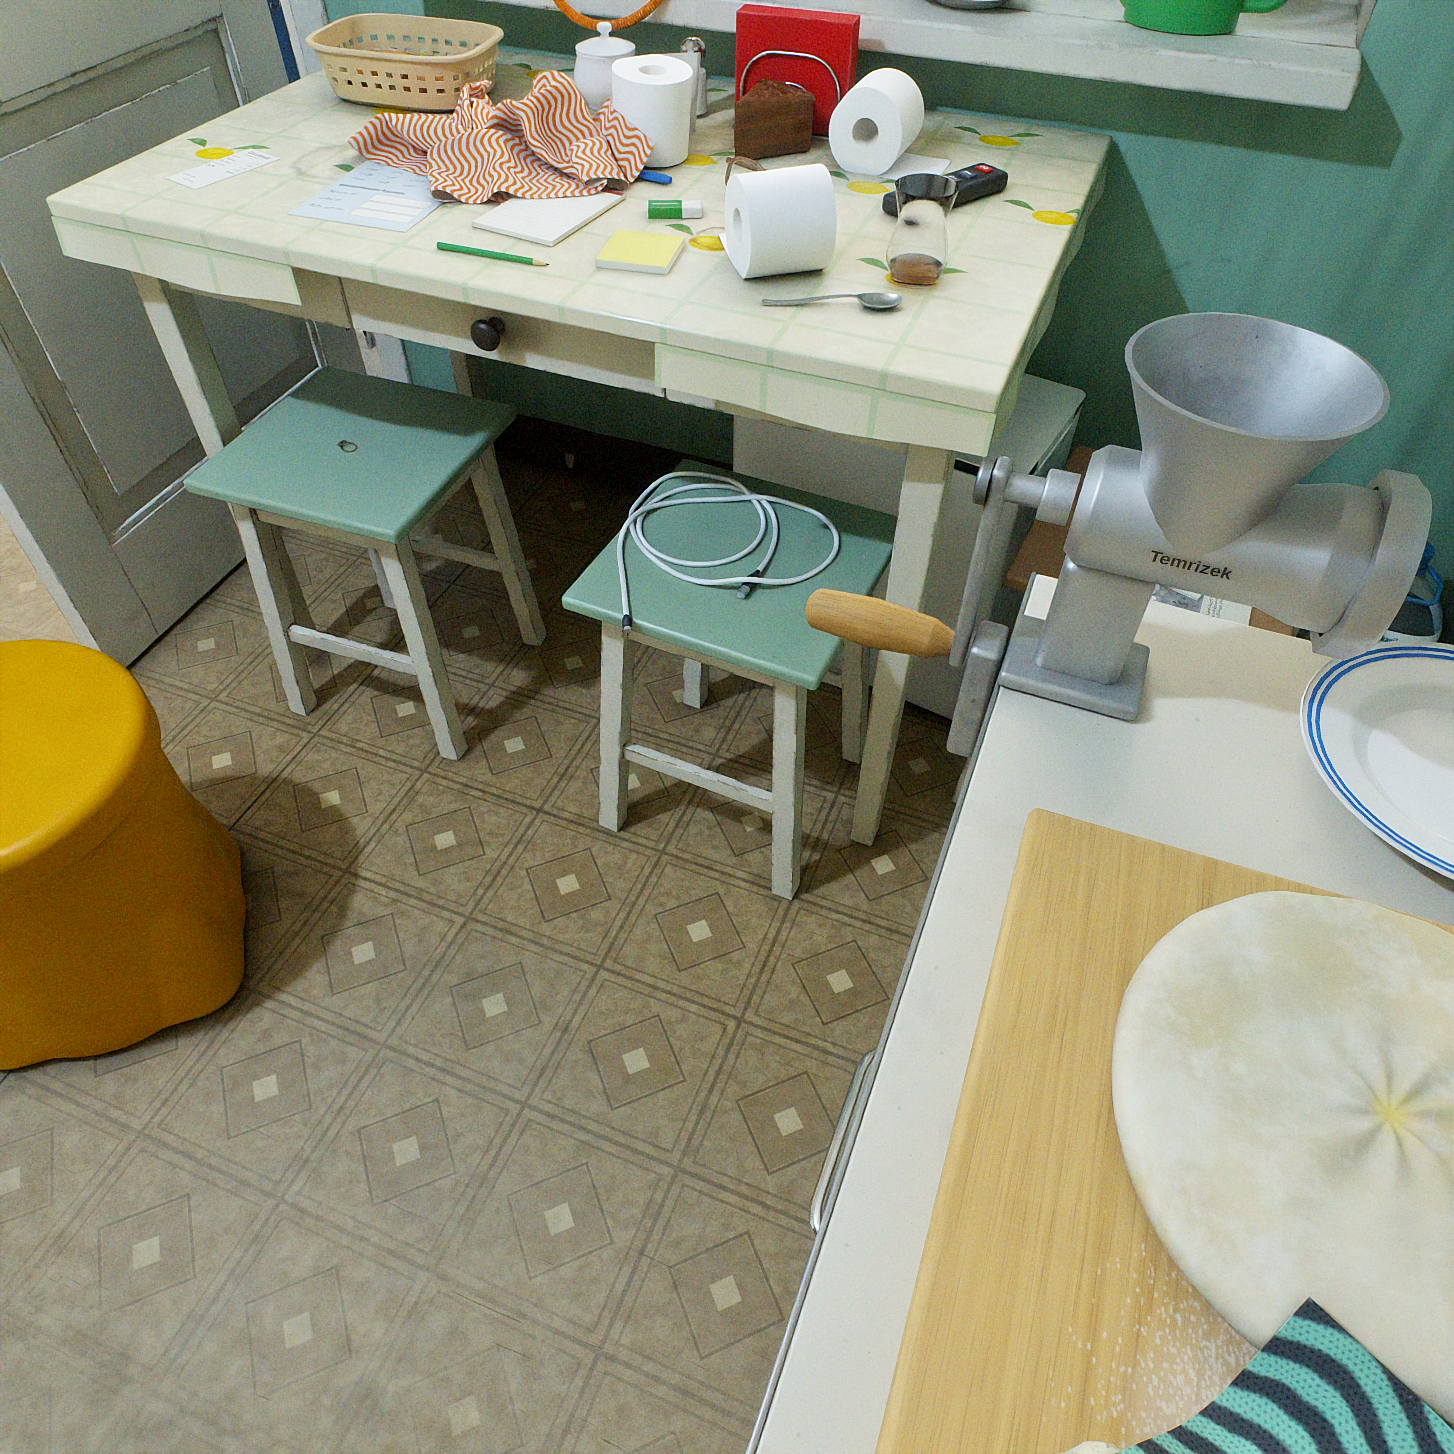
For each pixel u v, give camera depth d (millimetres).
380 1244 1145
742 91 1322
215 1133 1225
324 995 1345
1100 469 447
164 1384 1055
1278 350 435
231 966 1321
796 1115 1246
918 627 552
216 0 1562
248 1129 1228
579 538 1991
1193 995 379
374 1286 1117
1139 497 441
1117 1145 361
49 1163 1201
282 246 1109
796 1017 1331
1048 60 1254
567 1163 1205
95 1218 1161
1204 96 1302
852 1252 352
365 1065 1282
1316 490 432
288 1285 1117
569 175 1226
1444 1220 327
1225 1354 319
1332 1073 361
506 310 1056
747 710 1692
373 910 1432
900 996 417
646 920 1425
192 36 1543
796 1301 342
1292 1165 339
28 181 1370
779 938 1408
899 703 1288
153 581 1737
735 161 1191
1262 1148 344
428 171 1212
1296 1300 313
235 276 1158
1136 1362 317
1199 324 437
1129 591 478
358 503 1321
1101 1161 358
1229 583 443
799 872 1445
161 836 1186
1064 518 468
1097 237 1459
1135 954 412
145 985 1238
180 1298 1107
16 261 1383
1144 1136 349
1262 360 439
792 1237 1154
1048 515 470
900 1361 319
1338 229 1346
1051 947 414
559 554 1957
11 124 1340
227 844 1435
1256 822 477
